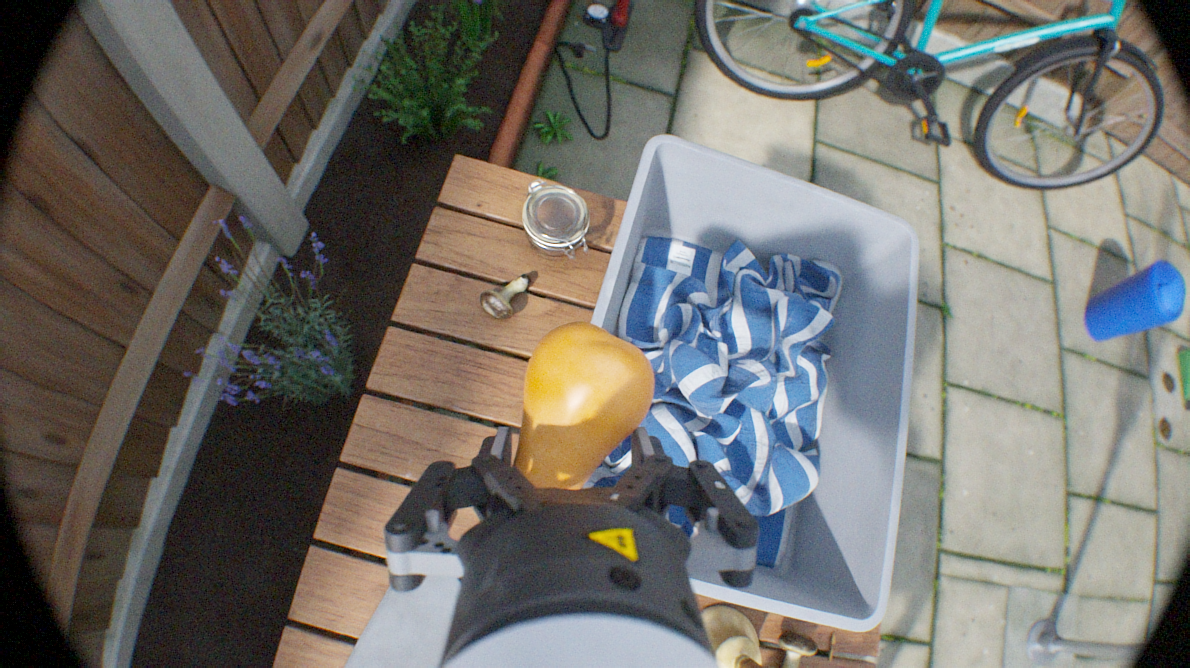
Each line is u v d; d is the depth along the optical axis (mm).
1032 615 1292
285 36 1016
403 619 472
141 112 726
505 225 618
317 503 1054
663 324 565
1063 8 1522
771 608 403
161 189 811
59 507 707
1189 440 1575
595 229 633
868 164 1684
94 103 626
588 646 104
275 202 1075
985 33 1714
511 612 122
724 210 590
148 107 735
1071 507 1412
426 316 568
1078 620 1305
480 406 547
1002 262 1656
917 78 1466
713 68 1710
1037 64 1367
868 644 528
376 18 1378
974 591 1290
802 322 570
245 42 904
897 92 1530
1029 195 1778
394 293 1224
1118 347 1633
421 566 188
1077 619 1306
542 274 604
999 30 1687
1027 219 1736
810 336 567
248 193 974
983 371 1506
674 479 243
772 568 536
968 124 1838
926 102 1513
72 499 728
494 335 573
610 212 643
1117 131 1907
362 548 487
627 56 1669
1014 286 1629
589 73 1623
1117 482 1466
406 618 472
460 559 182
